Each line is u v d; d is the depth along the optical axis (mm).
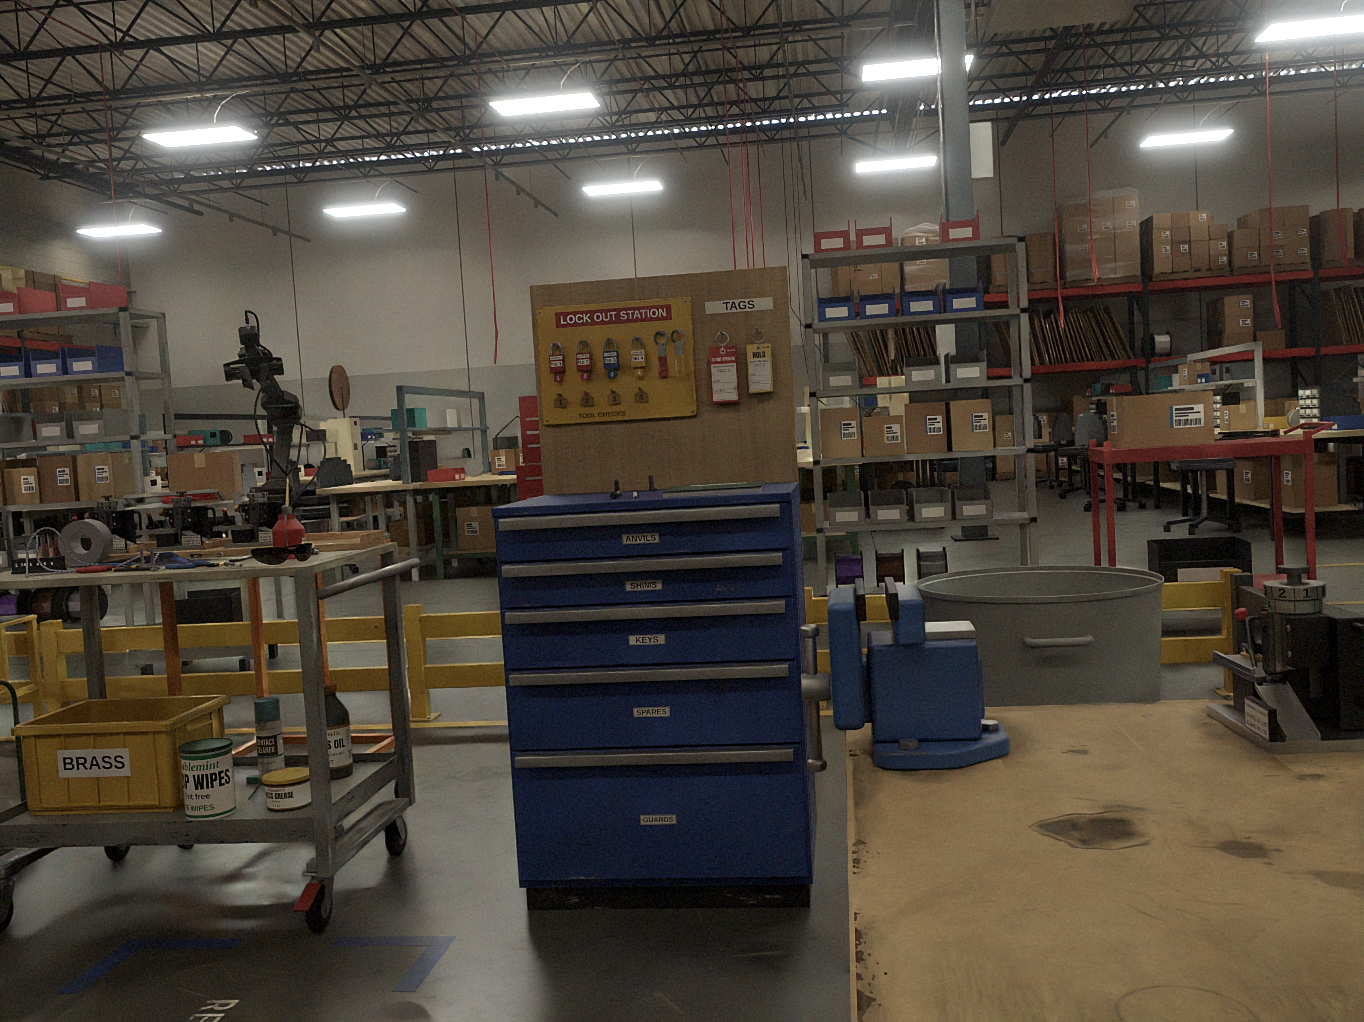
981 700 1124
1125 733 1168
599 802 2794
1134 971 678
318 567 2804
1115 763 1073
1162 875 813
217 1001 2497
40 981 2651
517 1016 2349
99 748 2996
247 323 3321
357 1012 2408
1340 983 652
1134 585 2936
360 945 2730
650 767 2774
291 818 2794
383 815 3161
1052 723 1221
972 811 966
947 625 1150
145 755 2982
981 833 914
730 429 3203
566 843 2810
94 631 3395
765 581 2714
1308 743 1070
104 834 2854
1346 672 1093
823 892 2874
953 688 1109
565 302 3235
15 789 4262
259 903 3027
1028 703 2635
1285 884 787
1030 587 3112
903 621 1097
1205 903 764
